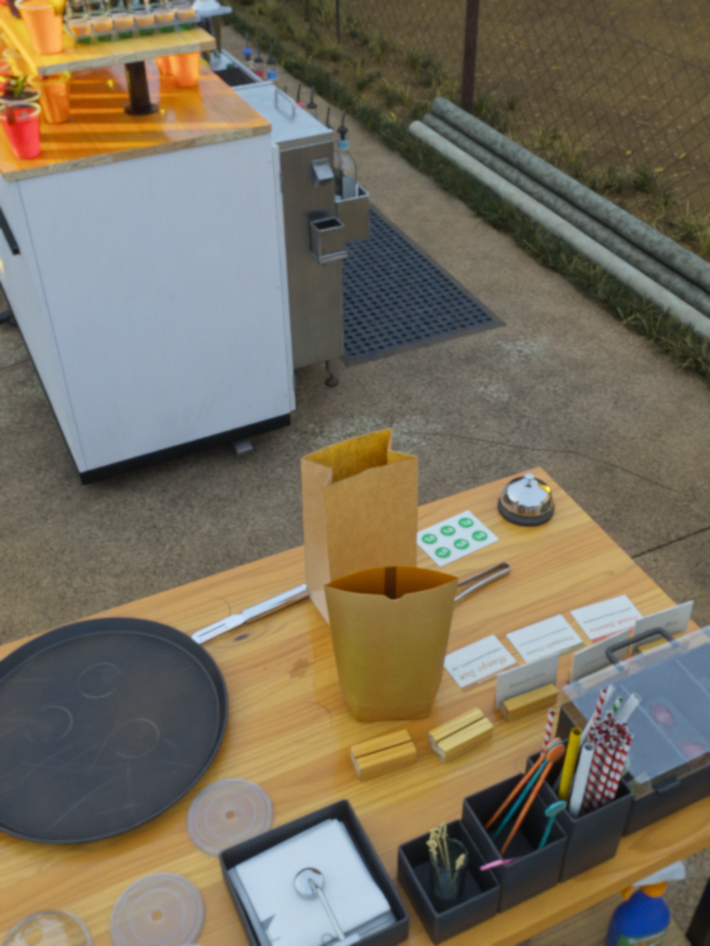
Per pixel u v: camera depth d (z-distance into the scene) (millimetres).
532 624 1327
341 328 2985
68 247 2254
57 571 2493
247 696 1243
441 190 4220
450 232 3913
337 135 4721
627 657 1281
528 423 2938
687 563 2480
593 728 955
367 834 1095
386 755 1145
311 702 1234
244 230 2421
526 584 1384
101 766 1161
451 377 3130
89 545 2563
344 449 1252
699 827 1095
